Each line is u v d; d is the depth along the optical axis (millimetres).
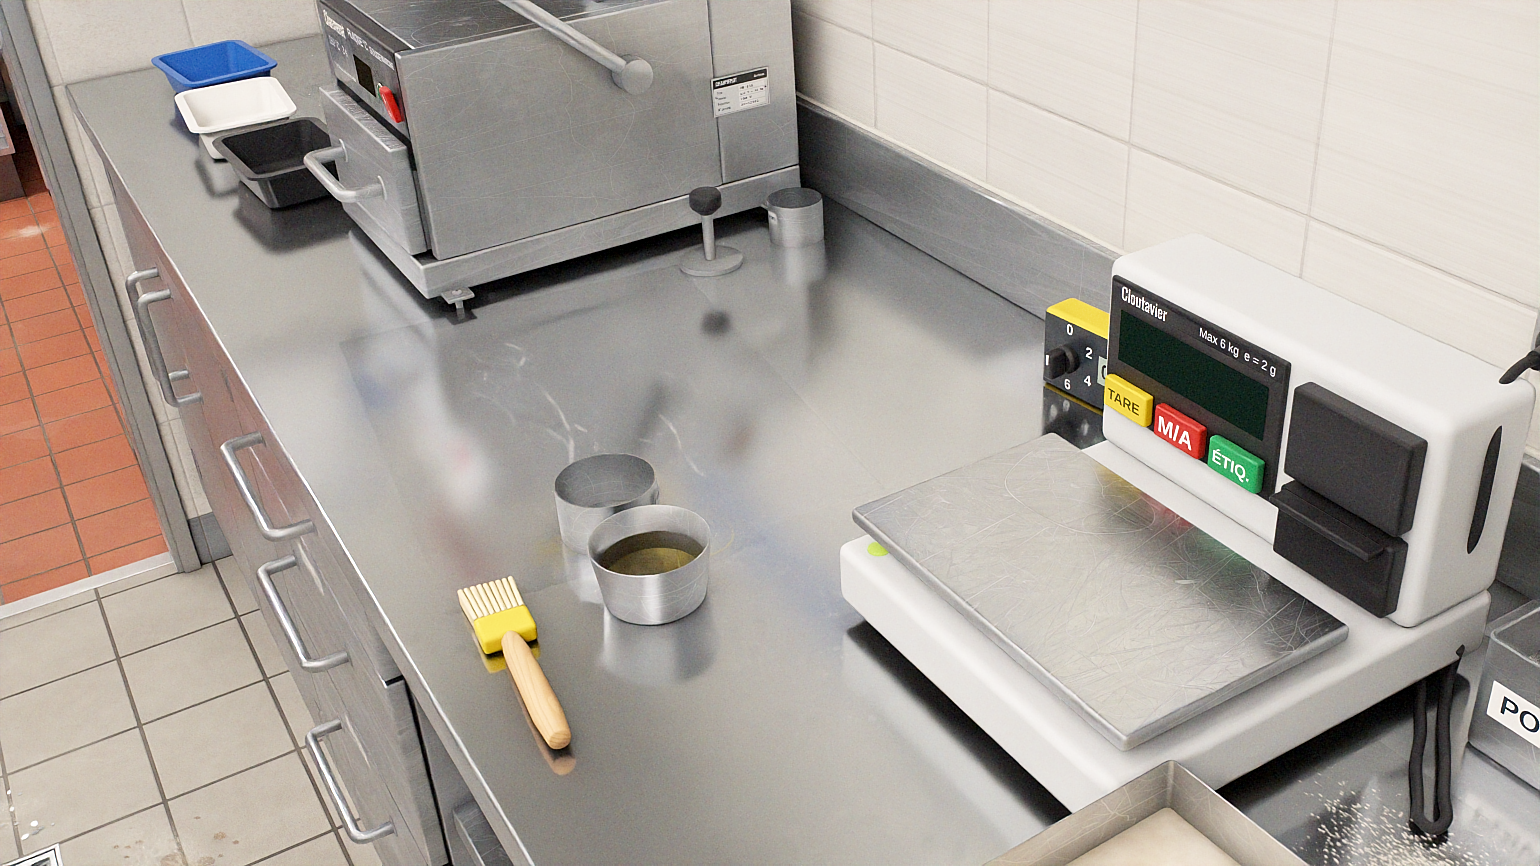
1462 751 933
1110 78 1289
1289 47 1109
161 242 1754
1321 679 908
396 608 1122
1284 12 1103
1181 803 854
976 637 957
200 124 2093
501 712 1015
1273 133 1148
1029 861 812
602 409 1360
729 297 1542
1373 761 930
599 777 957
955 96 1496
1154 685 867
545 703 989
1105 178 1336
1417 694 970
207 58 2275
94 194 2406
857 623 1075
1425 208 1048
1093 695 863
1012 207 1447
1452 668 986
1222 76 1176
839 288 1546
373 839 1636
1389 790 909
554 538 1189
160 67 2189
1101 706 855
